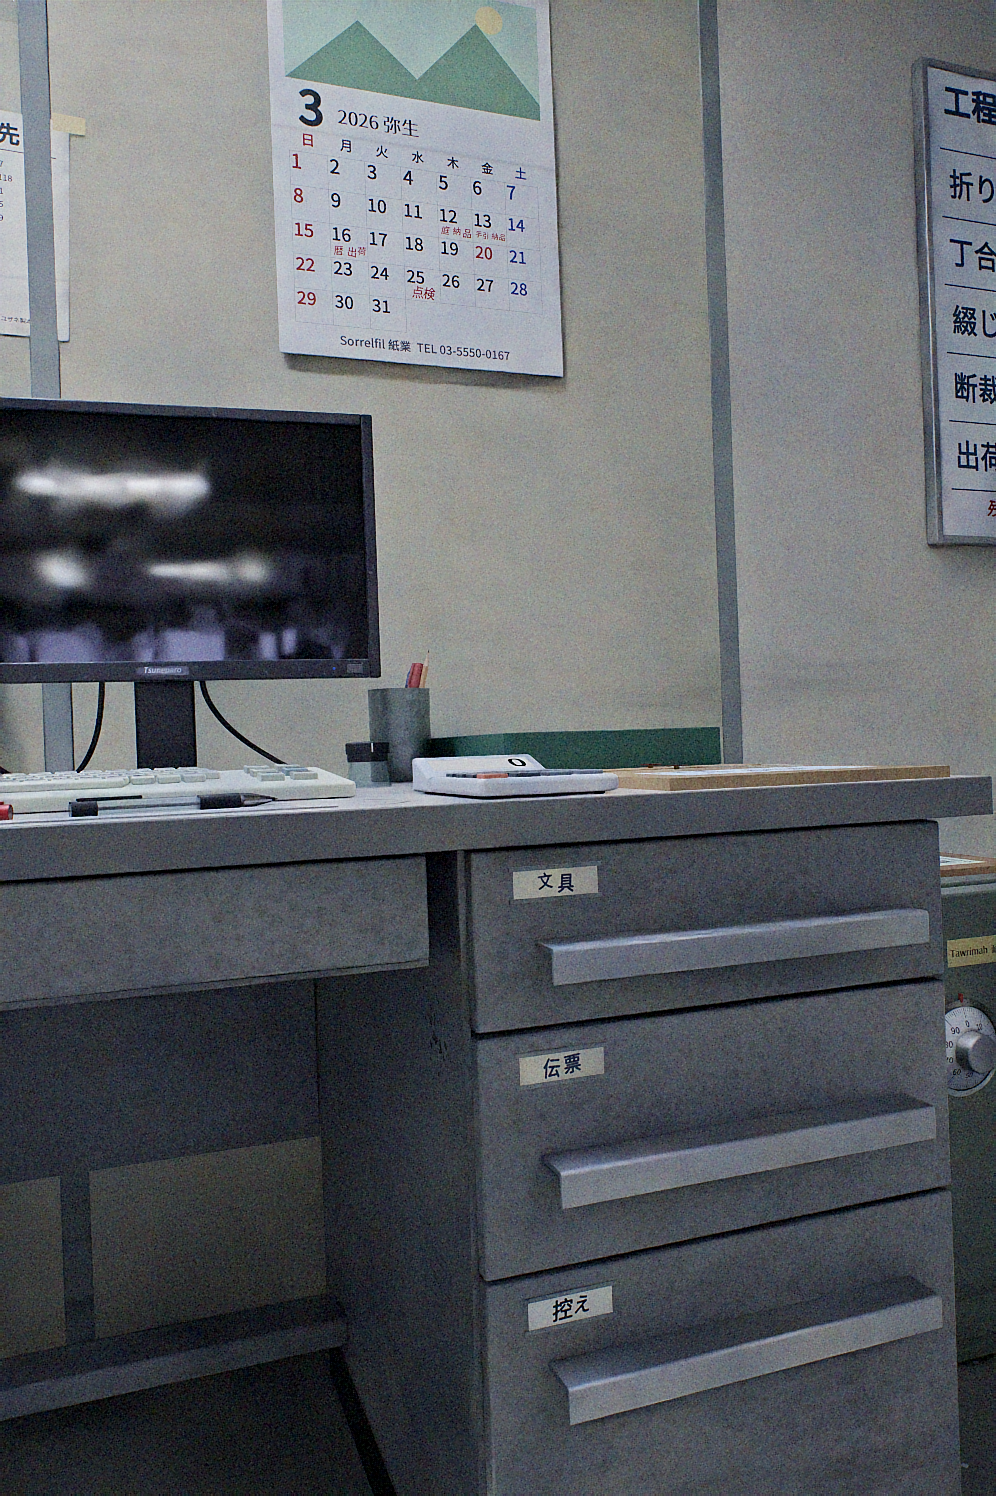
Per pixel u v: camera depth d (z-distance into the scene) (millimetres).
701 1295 776
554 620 1478
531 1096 734
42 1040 1196
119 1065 1222
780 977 801
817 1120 784
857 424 1648
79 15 1281
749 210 1588
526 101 1465
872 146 1662
